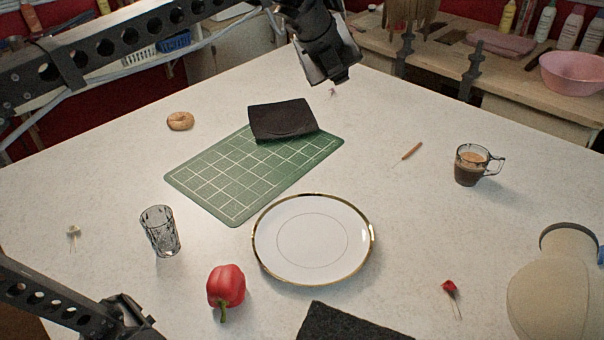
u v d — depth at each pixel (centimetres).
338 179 108.3
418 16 151.4
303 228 94.7
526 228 92.9
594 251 76.6
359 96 140.8
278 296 82.0
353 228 93.7
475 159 101.8
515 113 148.6
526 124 147.5
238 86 149.8
